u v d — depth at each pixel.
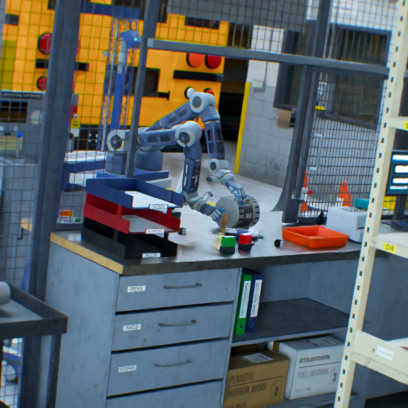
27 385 4.607
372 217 3.379
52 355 3.941
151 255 4.260
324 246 4.958
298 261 4.741
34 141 6.509
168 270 4.237
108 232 4.502
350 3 11.891
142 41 4.558
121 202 4.181
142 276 4.211
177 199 4.332
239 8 4.899
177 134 4.693
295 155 5.305
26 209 6.196
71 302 4.380
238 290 4.596
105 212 4.268
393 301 5.371
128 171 4.684
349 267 5.462
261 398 5.039
